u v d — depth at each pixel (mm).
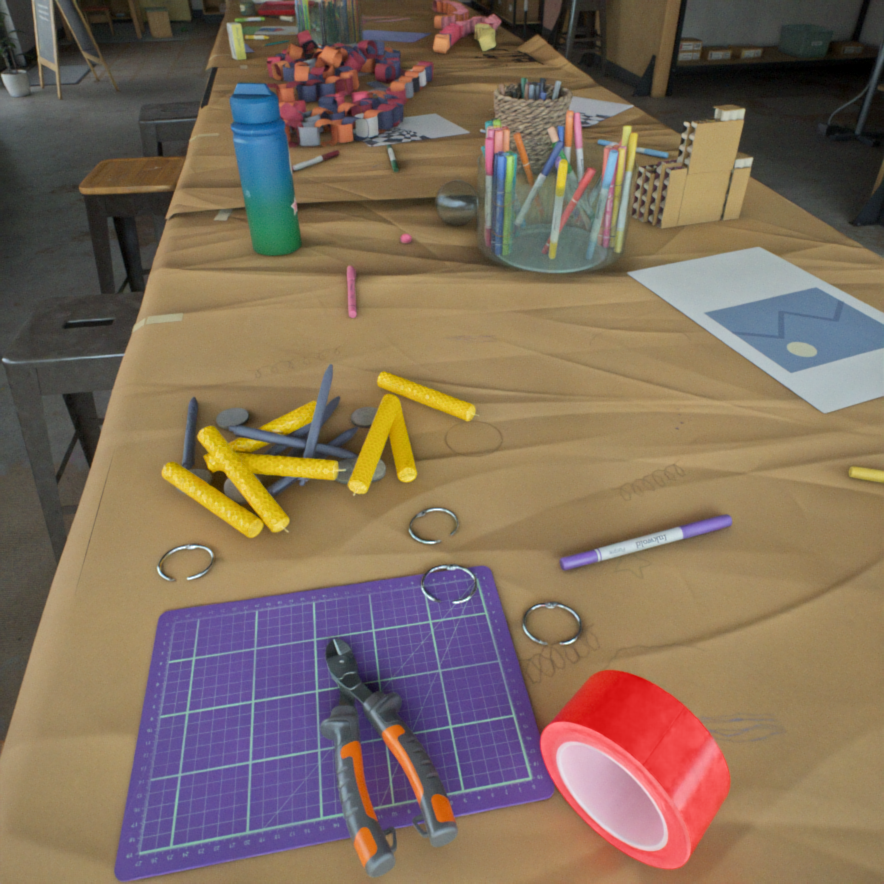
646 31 5950
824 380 931
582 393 909
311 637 611
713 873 468
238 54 2603
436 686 574
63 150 4784
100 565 679
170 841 481
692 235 1317
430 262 1222
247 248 1268
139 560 684
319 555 690
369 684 575
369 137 1816
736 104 5801
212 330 1036
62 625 626
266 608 636
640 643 610
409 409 881
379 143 1775
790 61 6081
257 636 612
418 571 674
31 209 3920
